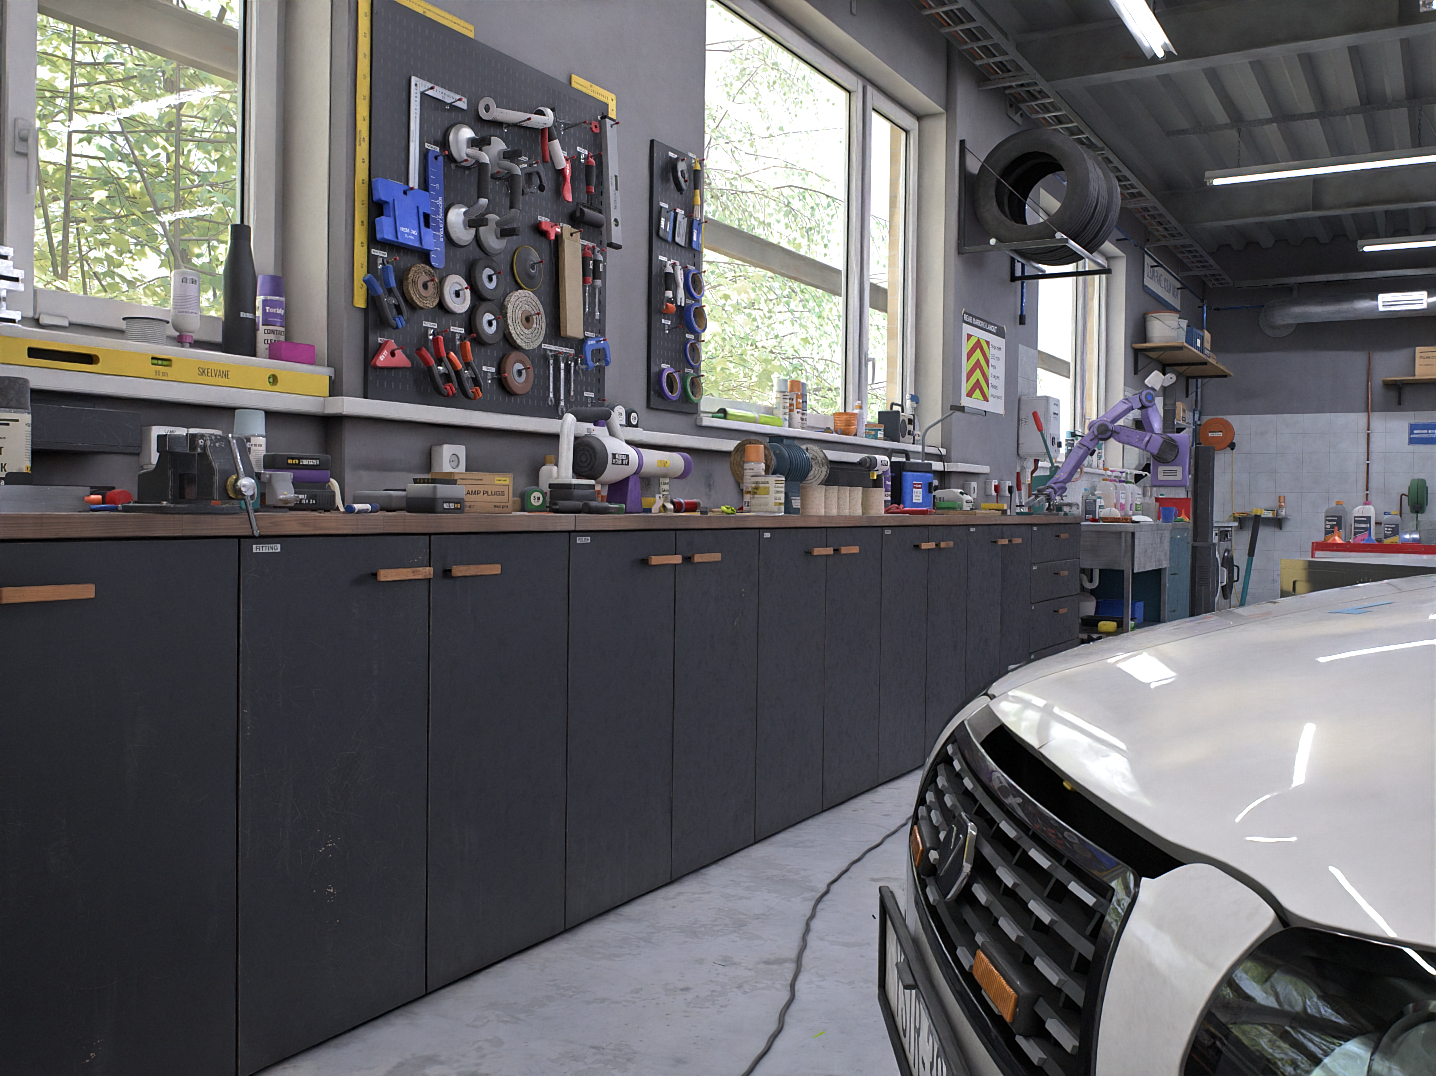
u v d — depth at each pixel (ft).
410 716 7.787
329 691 7.219
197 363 8.527
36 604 5.703
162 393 8.292
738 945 9.024
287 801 6.971
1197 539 19.081
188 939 6.432
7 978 5.614
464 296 10.606
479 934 8.383
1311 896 2.430
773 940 9.139
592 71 12.292
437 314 10.428
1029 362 25.650
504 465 11.283
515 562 8.629
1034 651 19.492
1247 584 20.936
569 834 9.222
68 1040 5.871
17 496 5.977
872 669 13.977
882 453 19.181
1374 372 40.157
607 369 12.616
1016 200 22.222
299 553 7.011
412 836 7.822
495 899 8.517
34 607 5.695
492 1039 7.369
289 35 9.915
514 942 8.700
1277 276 41.614
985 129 22.424
